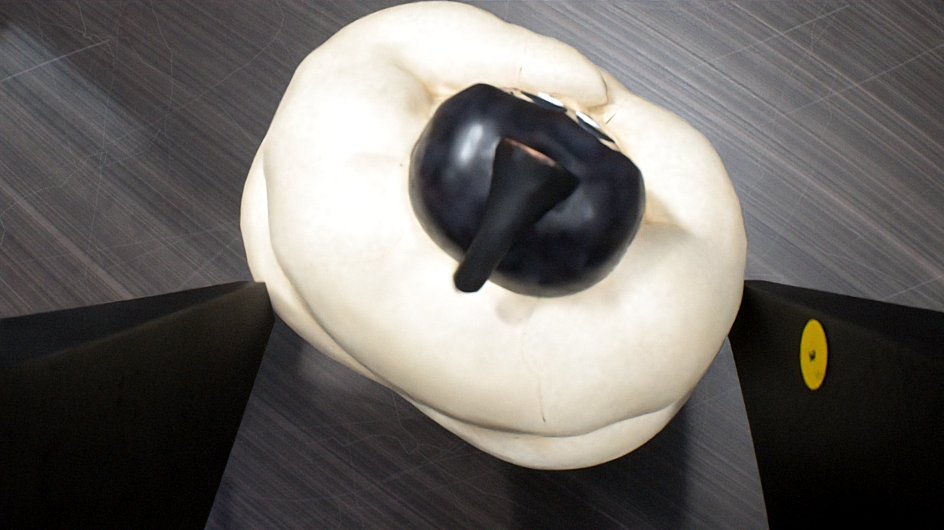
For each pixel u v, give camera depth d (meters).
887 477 0.055
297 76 0.130
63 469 0.073
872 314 0.074
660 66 0.198
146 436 0.091
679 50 0.197
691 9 0.197
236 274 0.224
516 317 0.102
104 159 0.244
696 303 0.098
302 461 0.208
